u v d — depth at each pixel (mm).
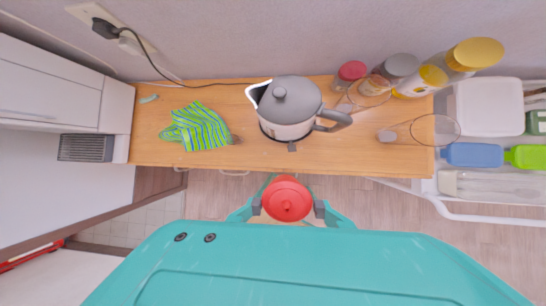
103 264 1172
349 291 63
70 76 359
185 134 414
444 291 60
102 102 424
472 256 1019
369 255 77
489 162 402
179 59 400
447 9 241
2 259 460
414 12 247
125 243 1370
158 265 76
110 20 272
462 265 69
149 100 509
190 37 318
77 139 500
